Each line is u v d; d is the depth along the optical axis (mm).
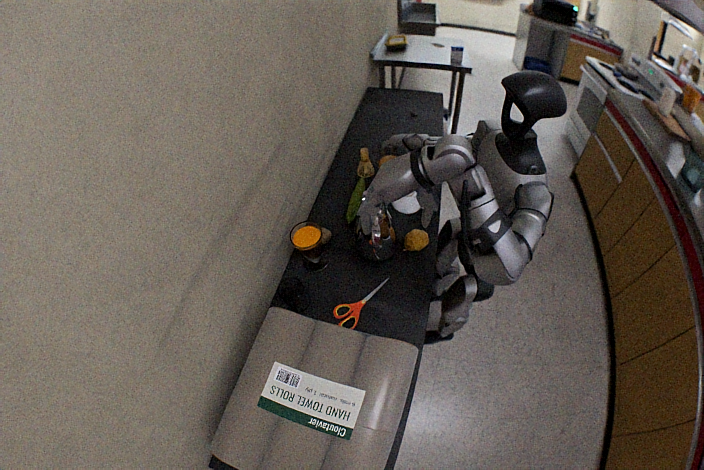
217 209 507
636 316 836
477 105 2748
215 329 522
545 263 1486
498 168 554
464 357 1221
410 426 1026
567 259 1470
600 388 876
